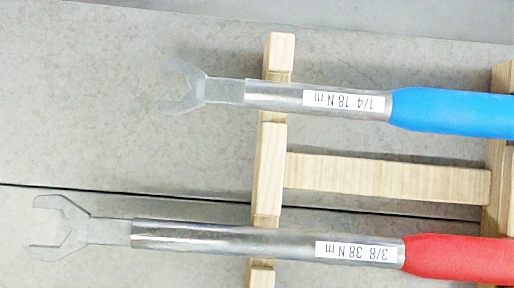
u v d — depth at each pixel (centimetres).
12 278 44.6
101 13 45.3
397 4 133.6
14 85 44.8
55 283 44.8
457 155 46.9
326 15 132.5
